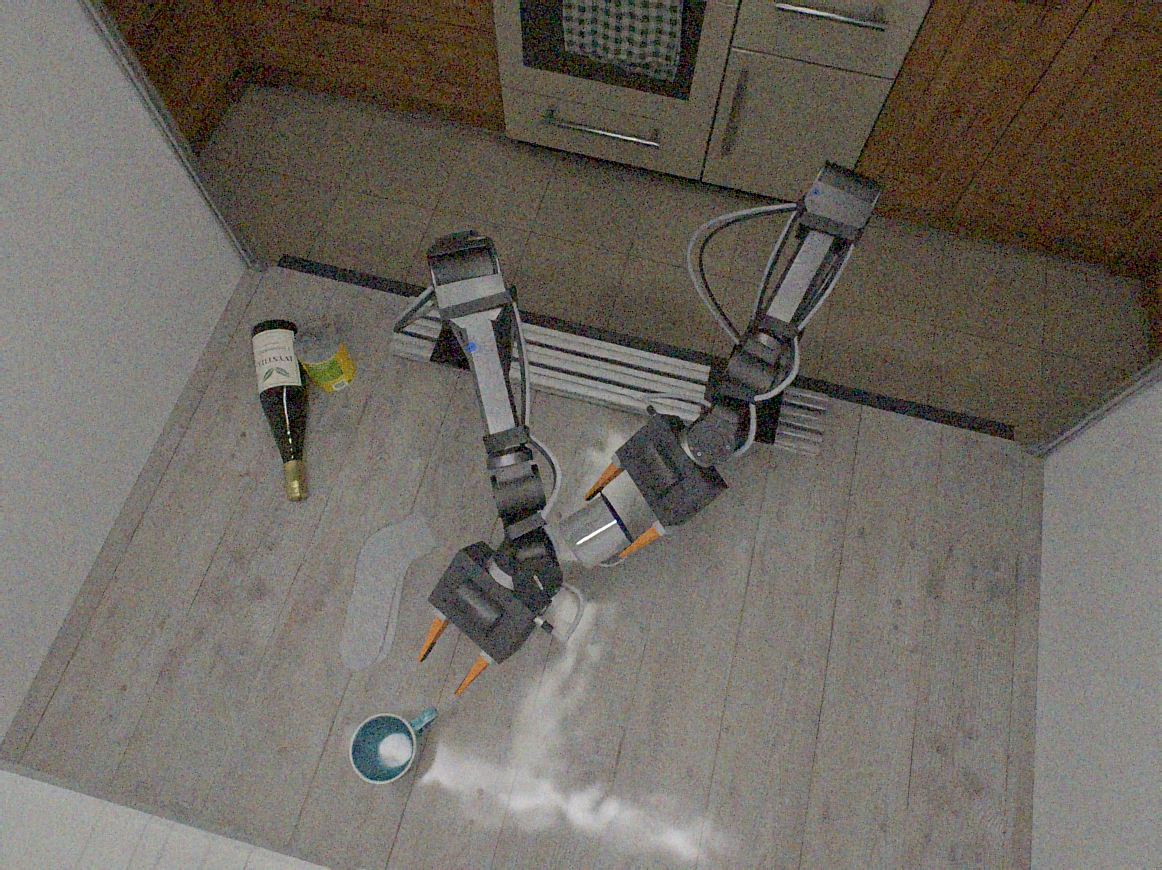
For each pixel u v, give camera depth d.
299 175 2.454
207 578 1.238
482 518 1.283
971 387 2.207
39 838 0.190
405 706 1.169
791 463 1.330
